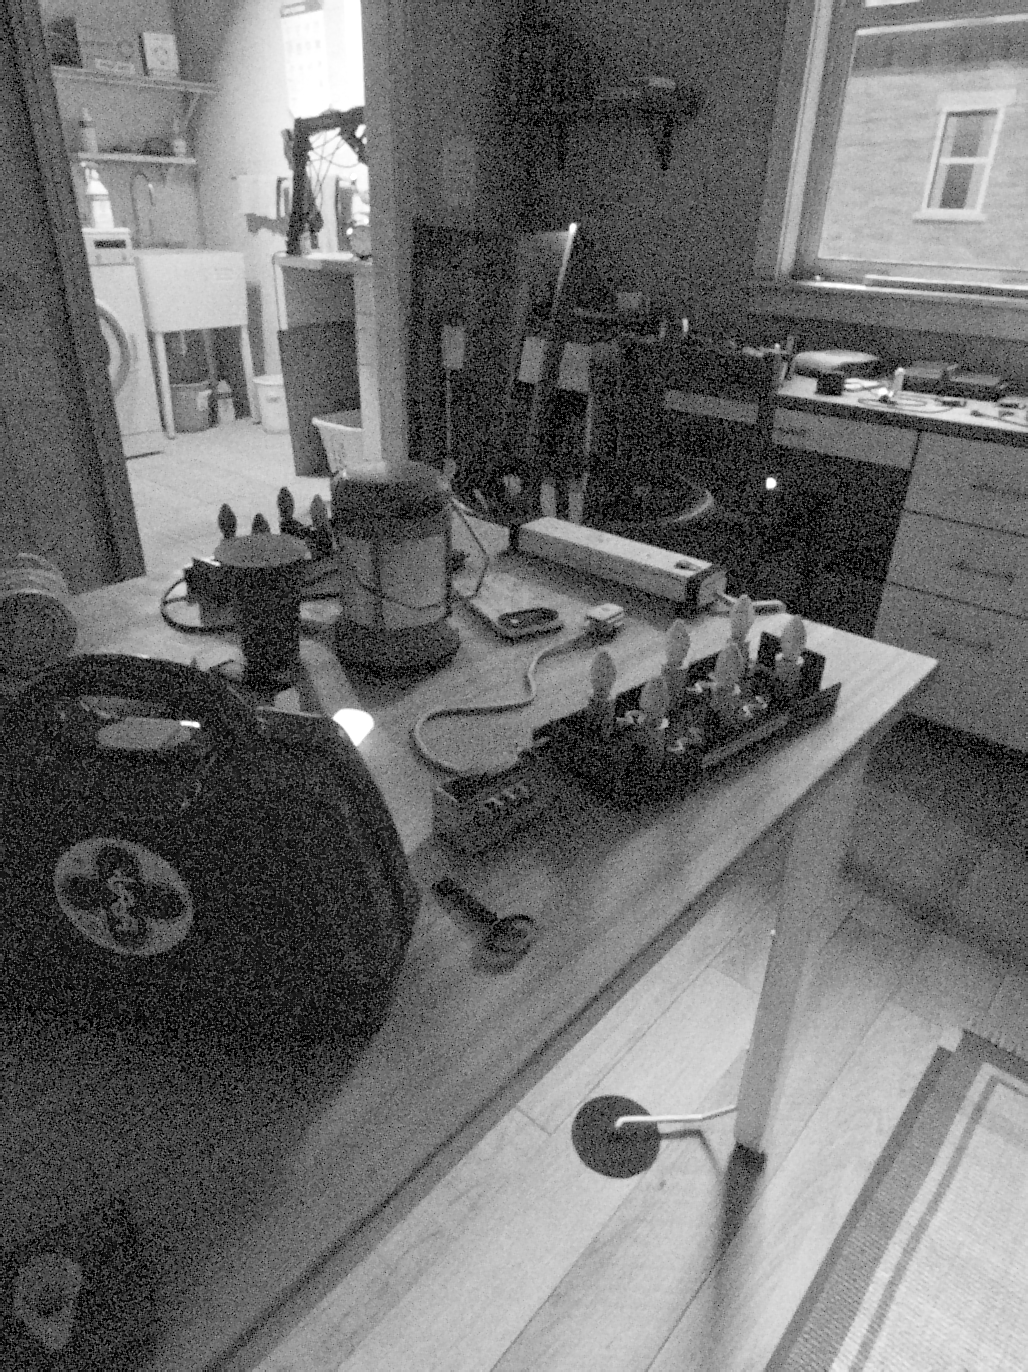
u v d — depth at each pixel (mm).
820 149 2446
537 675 821
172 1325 343
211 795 396
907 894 1665
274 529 3402
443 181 2734
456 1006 482
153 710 728
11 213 1750
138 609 930
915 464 1907
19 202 1751
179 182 4740
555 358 2036
